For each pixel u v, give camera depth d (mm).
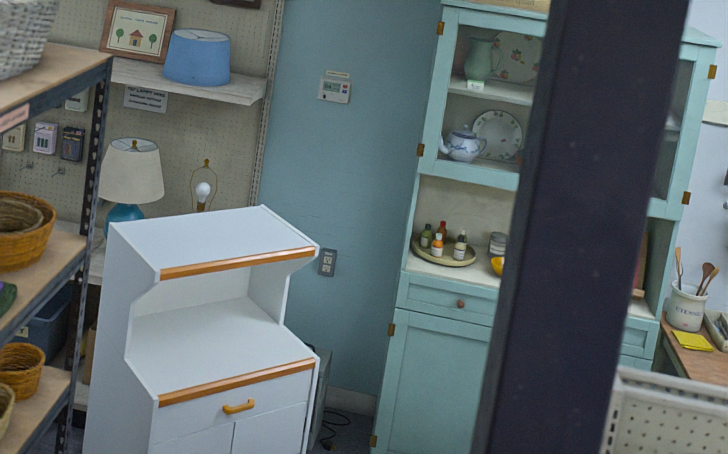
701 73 3104
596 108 1120
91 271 3509
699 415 1501
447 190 3703
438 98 3260
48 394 2199
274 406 2768
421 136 3373
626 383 1593
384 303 3827
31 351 2250
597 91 1117
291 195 3837
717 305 3604
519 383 1177
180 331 2879
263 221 3003
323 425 3767
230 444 2696
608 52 1110
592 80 1117
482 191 3680
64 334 3780
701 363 3218
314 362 2819
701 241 3584
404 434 3442
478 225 3699
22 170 3968
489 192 3676
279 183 3839
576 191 1136
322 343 3893
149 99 3831
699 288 3513
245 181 3808
